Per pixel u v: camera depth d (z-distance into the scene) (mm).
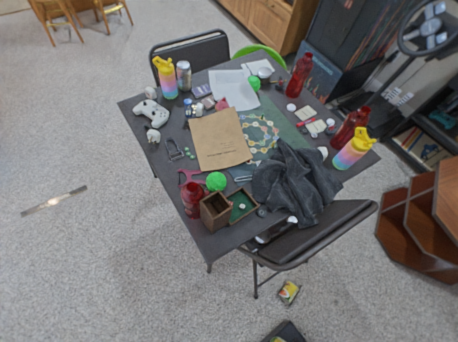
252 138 952
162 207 1567
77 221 1509
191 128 962
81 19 2536
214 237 765
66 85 2071
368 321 1289
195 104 1034
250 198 813
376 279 1390
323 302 1327
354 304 1326
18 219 1506
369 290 1362
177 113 1007
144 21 2547
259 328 1262
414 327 1281
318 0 1839
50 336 1224
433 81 1680
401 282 1386
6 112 1912
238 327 1262
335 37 1684
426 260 1384
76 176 1658
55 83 2079
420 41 1287
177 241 1465
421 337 1261
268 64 1161
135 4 2698
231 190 845
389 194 1623
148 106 987
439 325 1289
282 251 731
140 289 1336
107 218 1523
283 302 1322
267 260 754
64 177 1652
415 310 1320
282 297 1301
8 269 1368
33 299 1300
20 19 2510
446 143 1473
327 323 1280
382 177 1714
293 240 766
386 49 1800
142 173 1682
